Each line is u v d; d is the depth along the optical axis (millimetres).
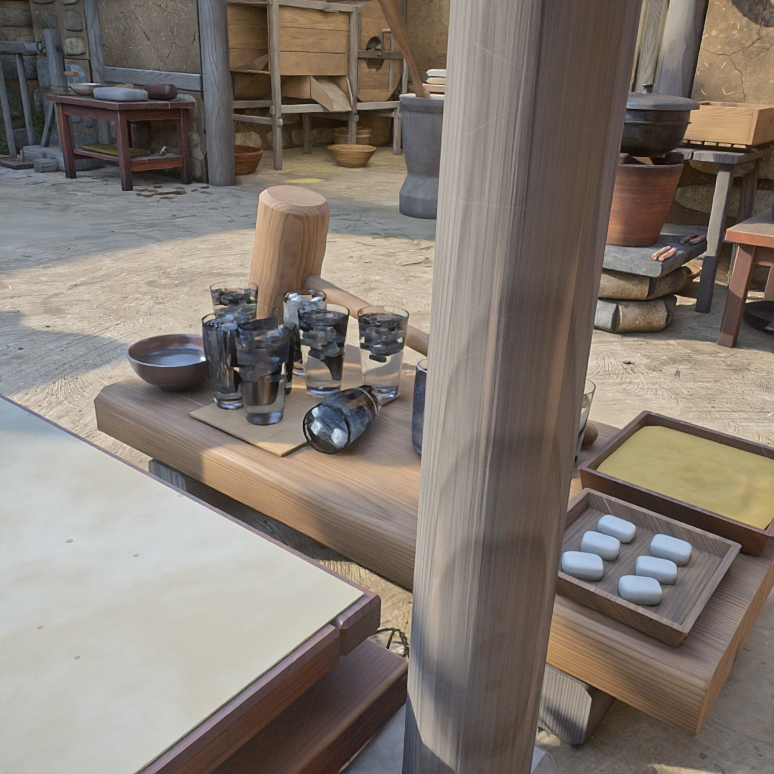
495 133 265
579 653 853
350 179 4875
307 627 400
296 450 1161
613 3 251
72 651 379
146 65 4555
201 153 4469
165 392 1340
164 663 374
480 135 267
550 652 877
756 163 2620
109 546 458
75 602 412
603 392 1907
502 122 263
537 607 352
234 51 5100
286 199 1395
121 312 2332
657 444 1165
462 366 301
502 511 319
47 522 478
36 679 362
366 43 5524
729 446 1167
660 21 5645
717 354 2186
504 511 320
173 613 406
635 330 2313
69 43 4910
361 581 1195
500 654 351
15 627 393
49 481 522
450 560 336
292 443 1167
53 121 4772
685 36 2731
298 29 4990
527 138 261
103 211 3679
